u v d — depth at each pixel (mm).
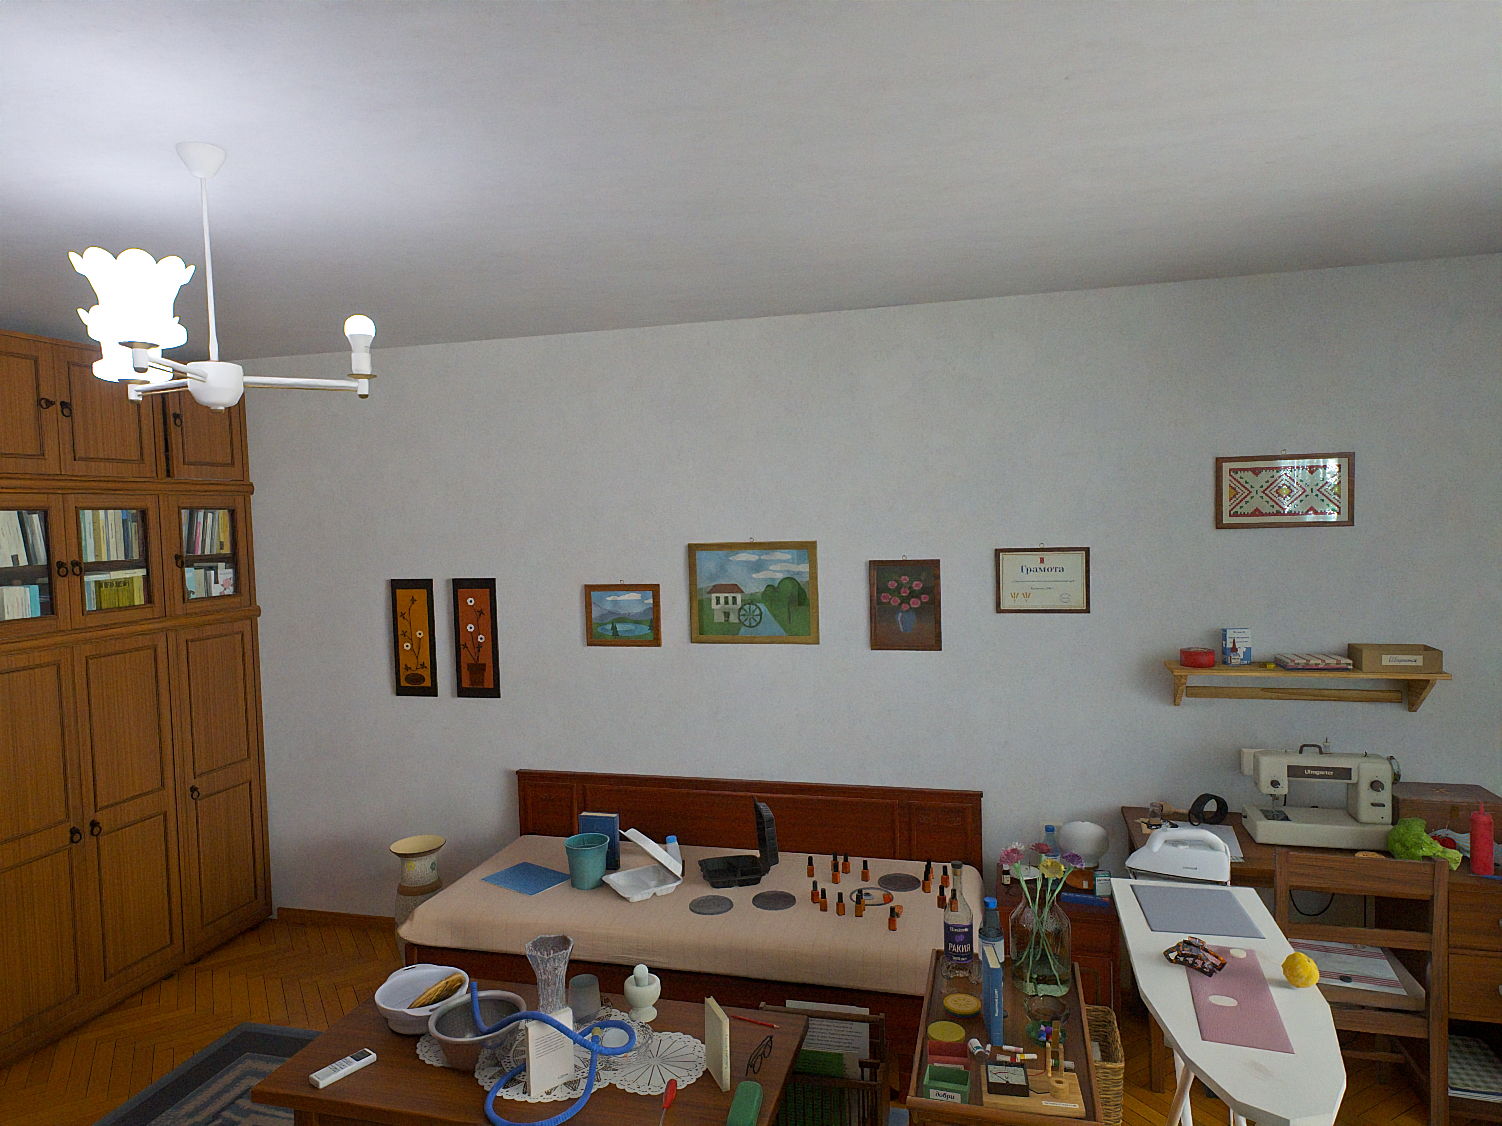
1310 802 3333
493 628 4103
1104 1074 2756
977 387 3544
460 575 4156
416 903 3818
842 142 1982
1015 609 3541
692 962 3039
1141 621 3442
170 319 1687
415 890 3824
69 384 3541
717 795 3847
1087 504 3467
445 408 4128
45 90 1663
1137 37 1576
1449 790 3115
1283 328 3272
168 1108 3069
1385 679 3252
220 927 4177
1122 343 3406
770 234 2624
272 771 4472
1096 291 3419
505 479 4073
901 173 2176
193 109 1749
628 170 2107
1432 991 2633
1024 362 3496
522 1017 2301
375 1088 2326
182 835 3990
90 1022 3632
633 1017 2586
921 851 3647
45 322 3505
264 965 4043
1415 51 1666
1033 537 3522
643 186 2212
